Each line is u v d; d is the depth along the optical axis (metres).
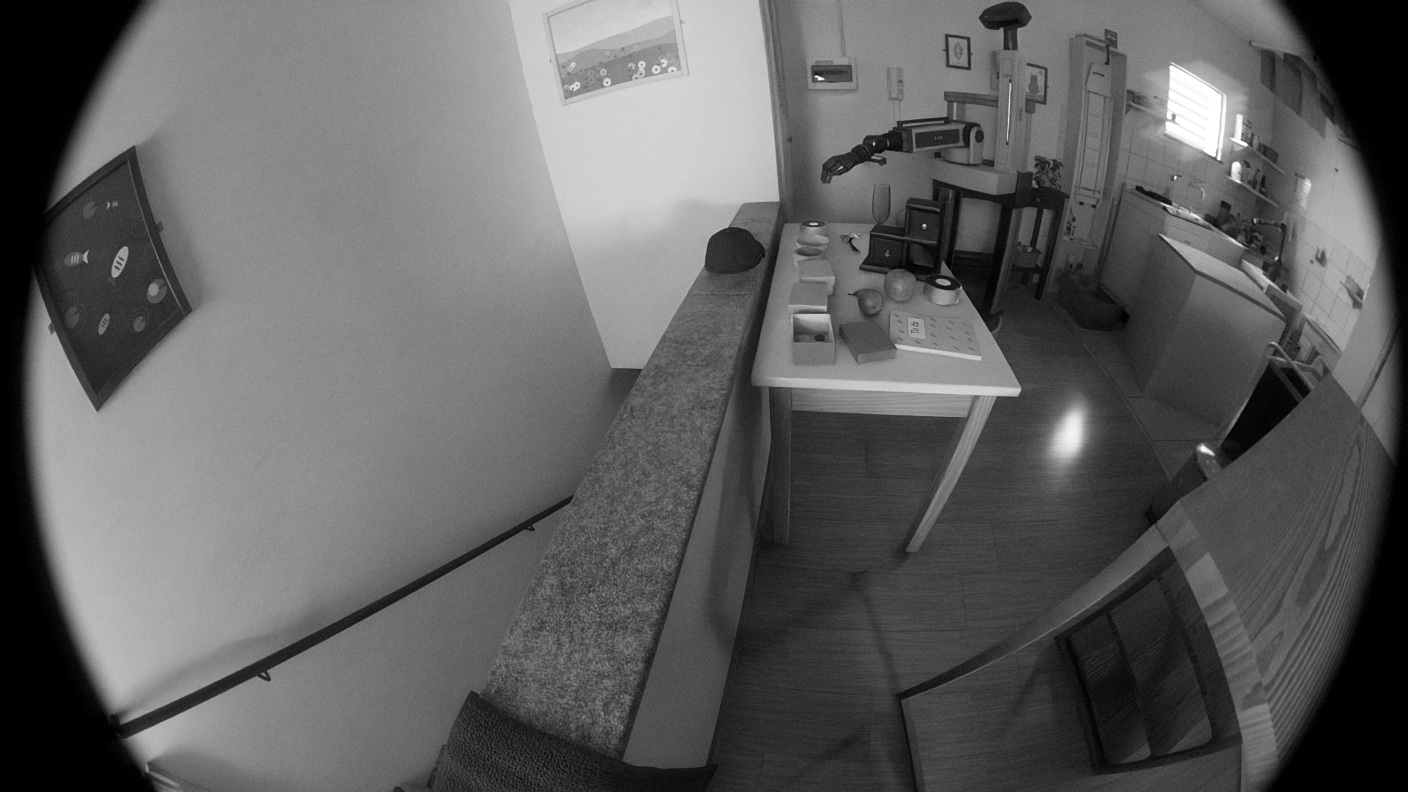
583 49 1.228
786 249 1.240
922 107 1.874
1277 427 0.134
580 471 2.120
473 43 1.001
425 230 1.054
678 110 1.375
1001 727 0.608
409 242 0.999
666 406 0.617
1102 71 1.157
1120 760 0.326
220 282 0.417
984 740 0.599
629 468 0.526
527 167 1.502
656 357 0.729
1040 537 1.010
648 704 0.350
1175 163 1.265
